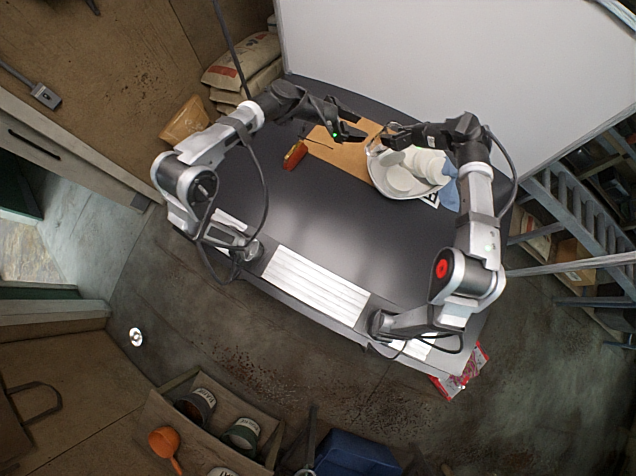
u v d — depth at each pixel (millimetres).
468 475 1016
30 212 1386
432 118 769
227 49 1204
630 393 1000
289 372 1289
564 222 735
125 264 1439
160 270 1433
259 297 1401
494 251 222
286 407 1228
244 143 300
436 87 624
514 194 252
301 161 765
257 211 723
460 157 283
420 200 733
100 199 1589
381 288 667
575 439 972
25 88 330
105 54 547
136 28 588
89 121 670
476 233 229
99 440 547
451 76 548
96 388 794
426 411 1203
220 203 731
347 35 587
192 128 1159
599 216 727
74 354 850
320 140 782
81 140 678
